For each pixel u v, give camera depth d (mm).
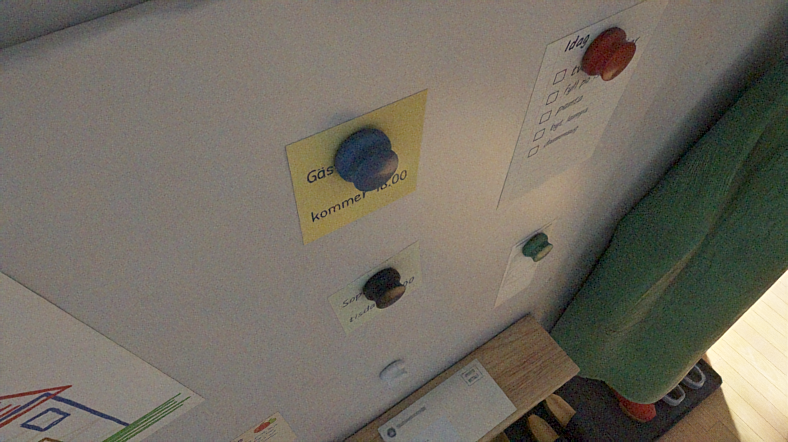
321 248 282
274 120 196
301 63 184
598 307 742
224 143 190
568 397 1762
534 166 368
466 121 274
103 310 217
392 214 300
